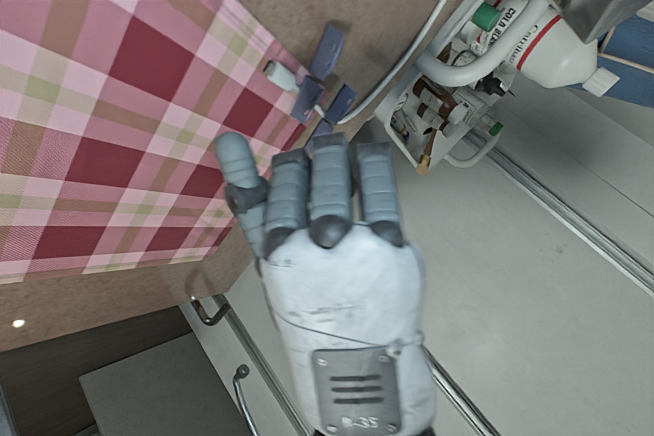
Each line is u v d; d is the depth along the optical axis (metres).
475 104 0.606
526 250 0.864
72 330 0.237
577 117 0.756
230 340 1.338
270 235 0.104
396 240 0.096
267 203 0.117
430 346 0.997
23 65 0.104
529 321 0.864
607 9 0.198
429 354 0.997
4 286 0.167
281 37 0.165
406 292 0.097
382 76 0.259
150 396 1.872
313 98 0.206
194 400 2.029
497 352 0.905
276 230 0.105
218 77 0.156
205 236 0.260
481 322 0.923
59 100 0.119
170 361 2.110
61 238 0.166
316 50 0.181
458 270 0.951
